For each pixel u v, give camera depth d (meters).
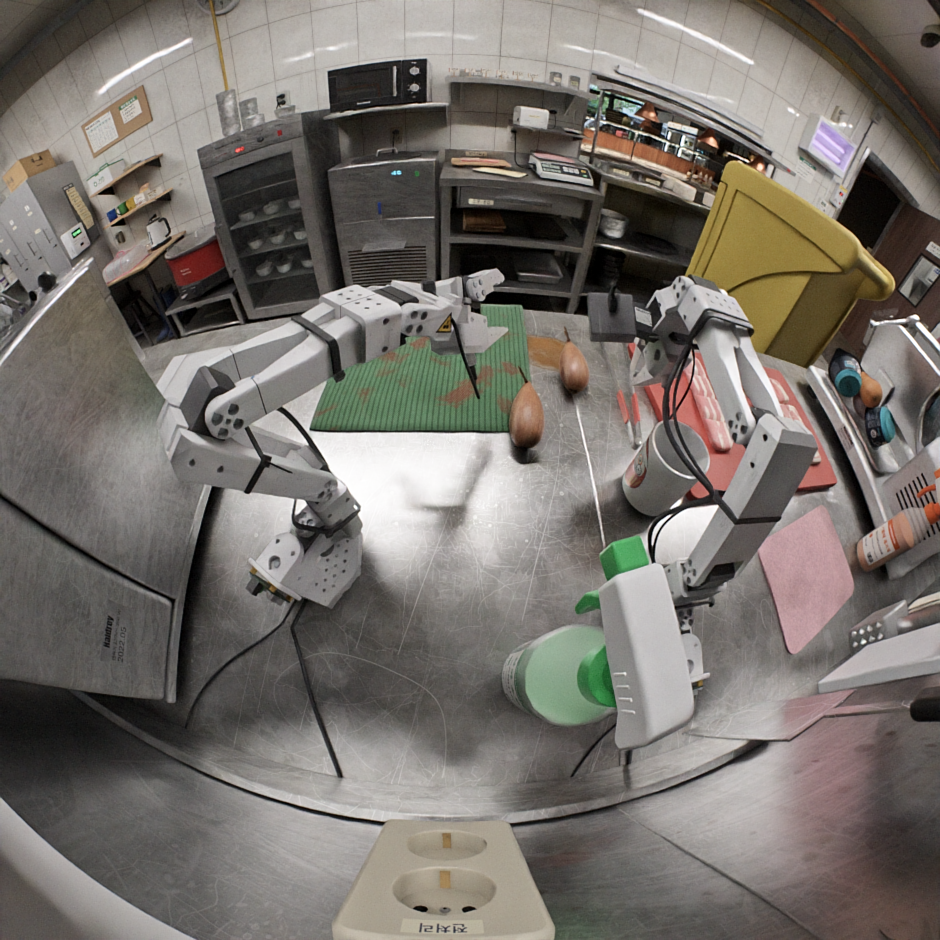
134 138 0.790
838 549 0.357
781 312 0.893
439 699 0.292
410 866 0.079
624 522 0.394
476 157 1.502
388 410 0.467
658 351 0.307
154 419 0.267
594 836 0.130
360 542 0.364
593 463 0.436
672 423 0.352
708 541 0.213
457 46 0.853
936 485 0.185
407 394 0.482
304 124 0.895
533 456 0.438
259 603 0.329
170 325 1.749
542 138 1.374
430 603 0.343
